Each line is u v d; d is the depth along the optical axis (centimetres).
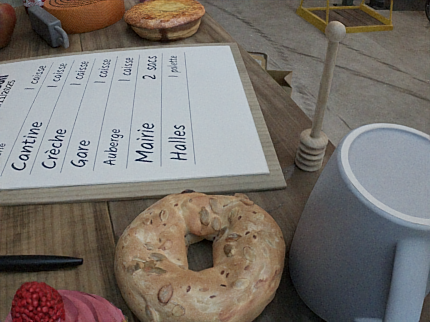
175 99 32.5
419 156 16.0
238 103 32.1
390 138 16.9
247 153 27.3
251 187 25.0
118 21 48.1
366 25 264.6
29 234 22.2
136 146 27.8
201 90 33.6
